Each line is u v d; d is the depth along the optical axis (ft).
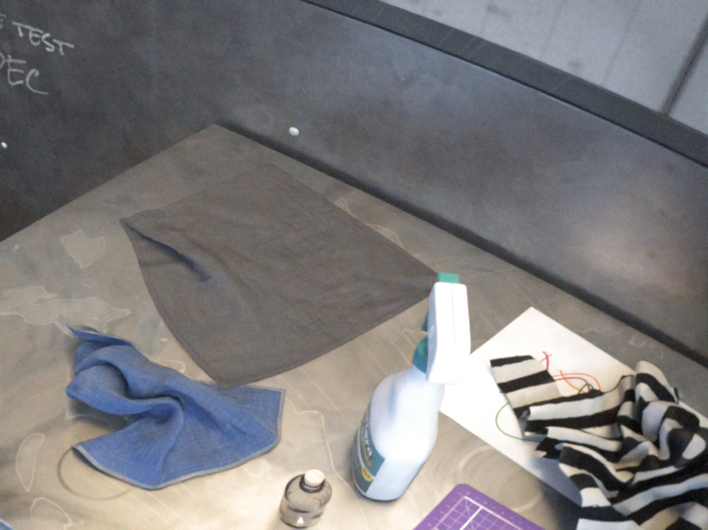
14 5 4.274
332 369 2.963
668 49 2.277
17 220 6.175
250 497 2.619
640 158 2.633
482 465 2.706
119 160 4.735
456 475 2.681
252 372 2.940
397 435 2.307
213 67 3.692
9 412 2.810
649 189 2.694
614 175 2.755
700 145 2.432
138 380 2.666
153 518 2.562
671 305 2.969
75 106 4.620
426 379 2.042
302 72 3.377
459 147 3.139
